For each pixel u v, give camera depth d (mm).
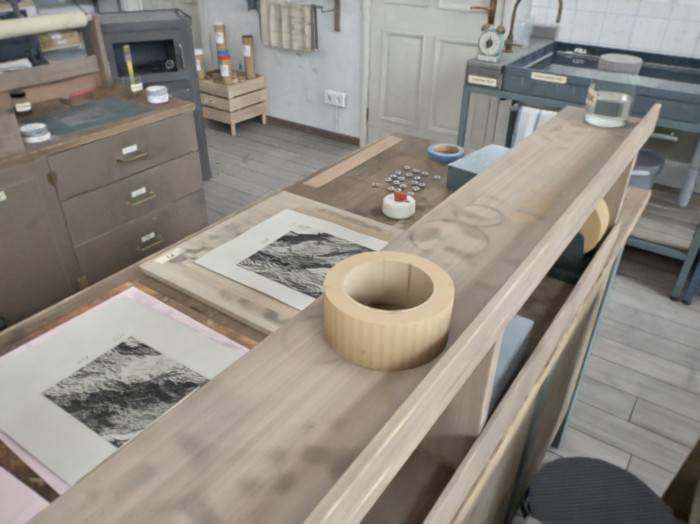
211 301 968
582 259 1028
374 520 636
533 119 2499
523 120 2521
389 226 1204
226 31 4466
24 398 764
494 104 3439
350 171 1486
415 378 447
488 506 1003
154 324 901
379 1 3600
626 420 1944
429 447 707
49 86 2518
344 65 3962
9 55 4116
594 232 1004
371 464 344
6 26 2205
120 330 889
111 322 906
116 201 2321
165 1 4956
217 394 430
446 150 1616
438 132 3756
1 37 2209
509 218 682
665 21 2758
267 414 414
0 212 1948
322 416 412
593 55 2947
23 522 594
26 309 2142
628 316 2444
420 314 439
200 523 340
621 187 1053
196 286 1006
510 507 1251
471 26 3330
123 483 363
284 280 1022
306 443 391
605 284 1474
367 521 635
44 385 785
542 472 1350
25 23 2258
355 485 333
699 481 1528
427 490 670
